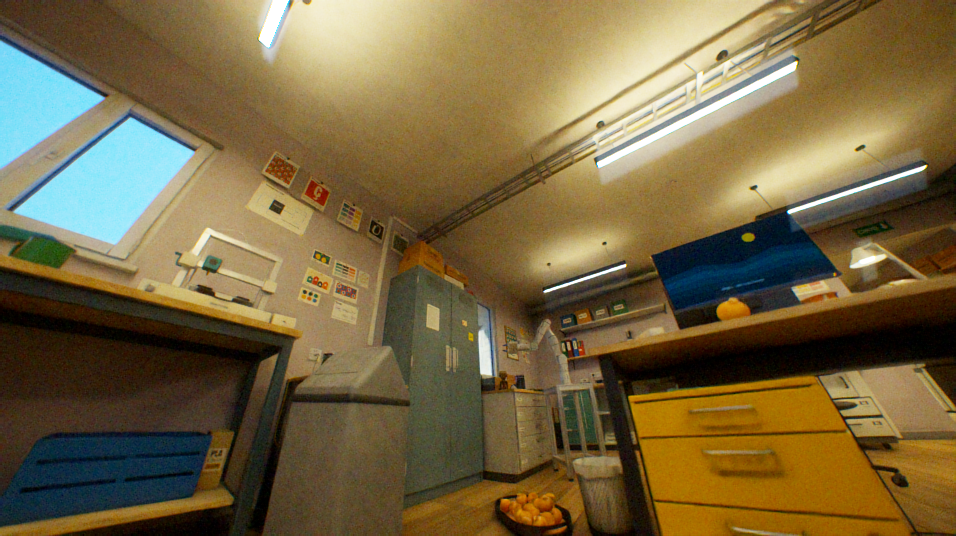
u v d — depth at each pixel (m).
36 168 0.882
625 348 0.697
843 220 2.597
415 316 1.959
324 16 1.304
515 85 1.680
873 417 1.854
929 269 3.105
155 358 1.021
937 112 1.672
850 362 0.654
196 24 1.276
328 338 1.742
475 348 2.487
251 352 1.300
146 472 0.679
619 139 1.840
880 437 1.747
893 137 1.877
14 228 0.593
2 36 0.899
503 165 2.293
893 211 2.447
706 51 1.447
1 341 0.721
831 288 2.598
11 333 0.740
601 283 4.444
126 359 0.948
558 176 2.401
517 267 3.919
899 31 1.275
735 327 0.553
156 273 1.101
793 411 0.452
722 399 0.531
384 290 2.308
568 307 4.772
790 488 0.418
